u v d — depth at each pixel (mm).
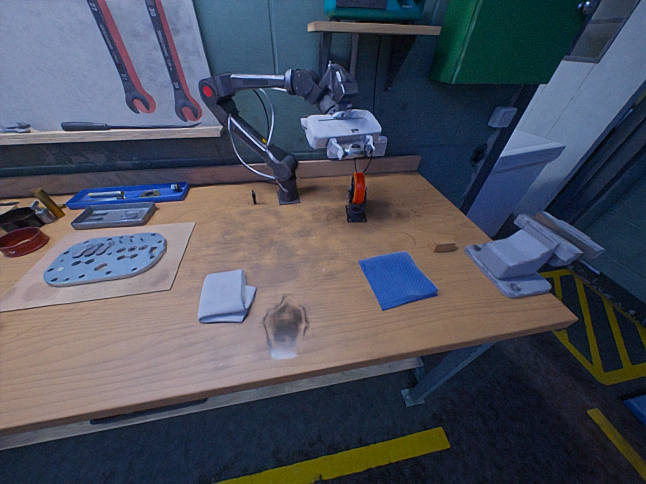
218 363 402
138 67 633
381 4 552
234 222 709
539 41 651
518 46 650
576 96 1436
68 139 657
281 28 645
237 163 880
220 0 588
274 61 692
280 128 823
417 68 772
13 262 567
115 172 800
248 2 599
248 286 521
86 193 805
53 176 771
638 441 1003
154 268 558
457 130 951
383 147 895
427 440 995
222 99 640
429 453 964
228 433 999
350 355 417
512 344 1323
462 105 884
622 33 1216
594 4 587
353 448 971
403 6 561
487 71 680
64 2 533
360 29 556
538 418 1061
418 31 579
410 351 426
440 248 618
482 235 687
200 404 916
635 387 1165
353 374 1011
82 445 958
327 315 477
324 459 943
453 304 503
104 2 543
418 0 547
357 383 1157
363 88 784
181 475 899
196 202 790
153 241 613
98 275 521
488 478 910
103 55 604
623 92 1214
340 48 699
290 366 401
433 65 763
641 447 988
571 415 1072
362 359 413
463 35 632
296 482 892
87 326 447
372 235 676
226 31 629
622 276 1493
